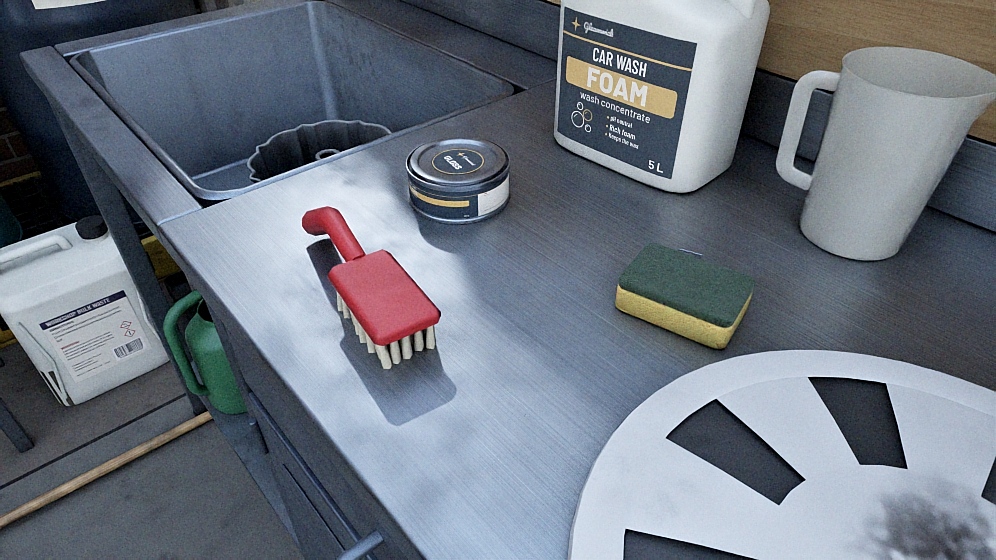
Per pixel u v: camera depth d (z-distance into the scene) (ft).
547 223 2.097
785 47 2.280
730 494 1.251
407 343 1.604
